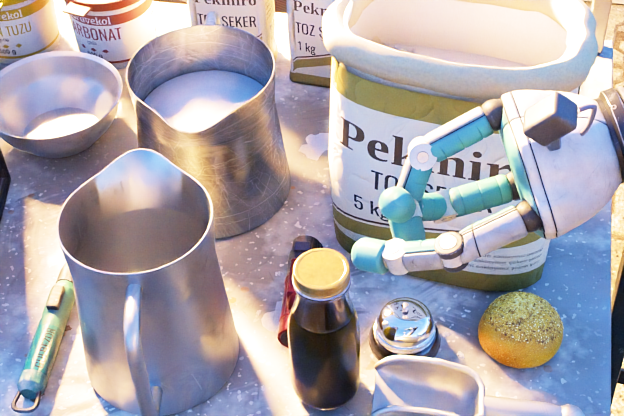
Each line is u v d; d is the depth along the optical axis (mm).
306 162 1142
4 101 1183
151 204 917
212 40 1074
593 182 637
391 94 877
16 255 1058
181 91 1070
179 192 899
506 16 943
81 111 1210
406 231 676
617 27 2675
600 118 637
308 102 1214
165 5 1361
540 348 924
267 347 967
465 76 835
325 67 1209
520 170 629
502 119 650
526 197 637
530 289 1006
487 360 949
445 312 989
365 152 931
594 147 629
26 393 923
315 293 818
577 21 874
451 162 901
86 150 1167
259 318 991
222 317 903
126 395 903
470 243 637
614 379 1501
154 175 907
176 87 1076
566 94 658
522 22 940
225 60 1087
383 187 947
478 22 957
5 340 982
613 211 2219
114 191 903
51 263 1049
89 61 1198
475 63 973
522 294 957
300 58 1212
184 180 886
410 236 678
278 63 1268
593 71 1237
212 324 888
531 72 828
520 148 624
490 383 931
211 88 1072
